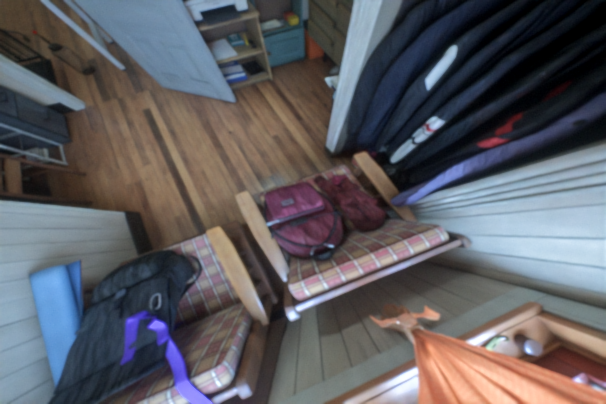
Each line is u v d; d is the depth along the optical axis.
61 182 1.564
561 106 0.398
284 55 1.854
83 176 1.580
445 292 0.771
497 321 0.518
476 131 0.762
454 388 0.352
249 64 1.885
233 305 0.910
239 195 0.917
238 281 0.805
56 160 1.544
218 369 0.522
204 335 0.704
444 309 0.676
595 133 0.793
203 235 1.027
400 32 0.565
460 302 0.678
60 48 1.706
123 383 0.504
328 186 1.054
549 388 0.305
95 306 0.722
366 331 0.717
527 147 0.465
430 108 0.651
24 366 0.637
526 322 0.507
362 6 0.558
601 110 0.377
